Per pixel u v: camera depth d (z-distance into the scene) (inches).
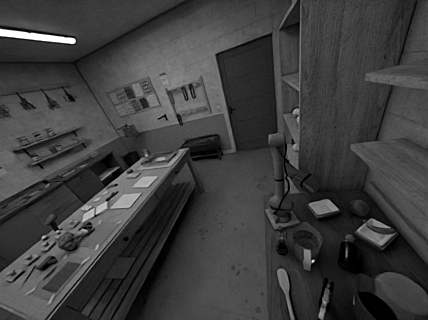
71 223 54.51
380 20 21.77
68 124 127.03
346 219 30.43
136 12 90.46
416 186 16.68
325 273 24.22
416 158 19.88
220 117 130.82
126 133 149.46
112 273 62.05
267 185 95.68
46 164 112.11
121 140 171.91
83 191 115.26
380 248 23.89
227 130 135.88
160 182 66.61
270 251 29.22
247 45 102.18
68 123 127.10
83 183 115.77
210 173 126.32
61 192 101.41
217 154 152.32
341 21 22.69
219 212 87.56
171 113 139.70
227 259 64.23
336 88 27.21
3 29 68.37
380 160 21.27
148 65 121.28
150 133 157.86
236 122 133.08
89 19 83.01
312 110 30.01
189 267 65.72
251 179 105.05
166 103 135.46
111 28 99.23
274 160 29.36
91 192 120.31
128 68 126.33
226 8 92.43
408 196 16.26
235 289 54.67
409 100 22.66
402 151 21.58
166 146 162.35
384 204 28.95
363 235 25.75
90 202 67.55
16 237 82.06
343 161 34.09
